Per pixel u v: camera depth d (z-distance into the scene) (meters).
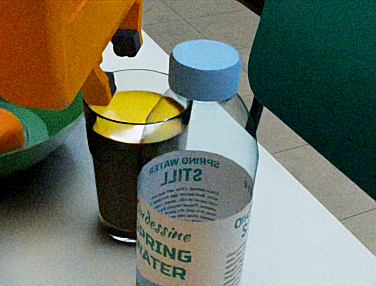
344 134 0.757
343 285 0.483
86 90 0.410
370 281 0.488
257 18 2.790
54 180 0.568
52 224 0.520
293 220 0.541
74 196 0.551
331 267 0.498
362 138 0.733
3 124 0.539
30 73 0.320
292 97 0.832
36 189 0.556
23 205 0.538
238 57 0.306
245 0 2.955
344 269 0.497
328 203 1.762
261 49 0.878
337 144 0.769
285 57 0.836
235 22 2.741
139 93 0.497
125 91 0.498
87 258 0.491
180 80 0.301
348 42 0.737
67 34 0.328
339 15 0.746
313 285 0.481
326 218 0.546
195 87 0.298
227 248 0.342
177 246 0.336
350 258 0.507
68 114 0.595
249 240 0.518
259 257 0.503
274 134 2.034
